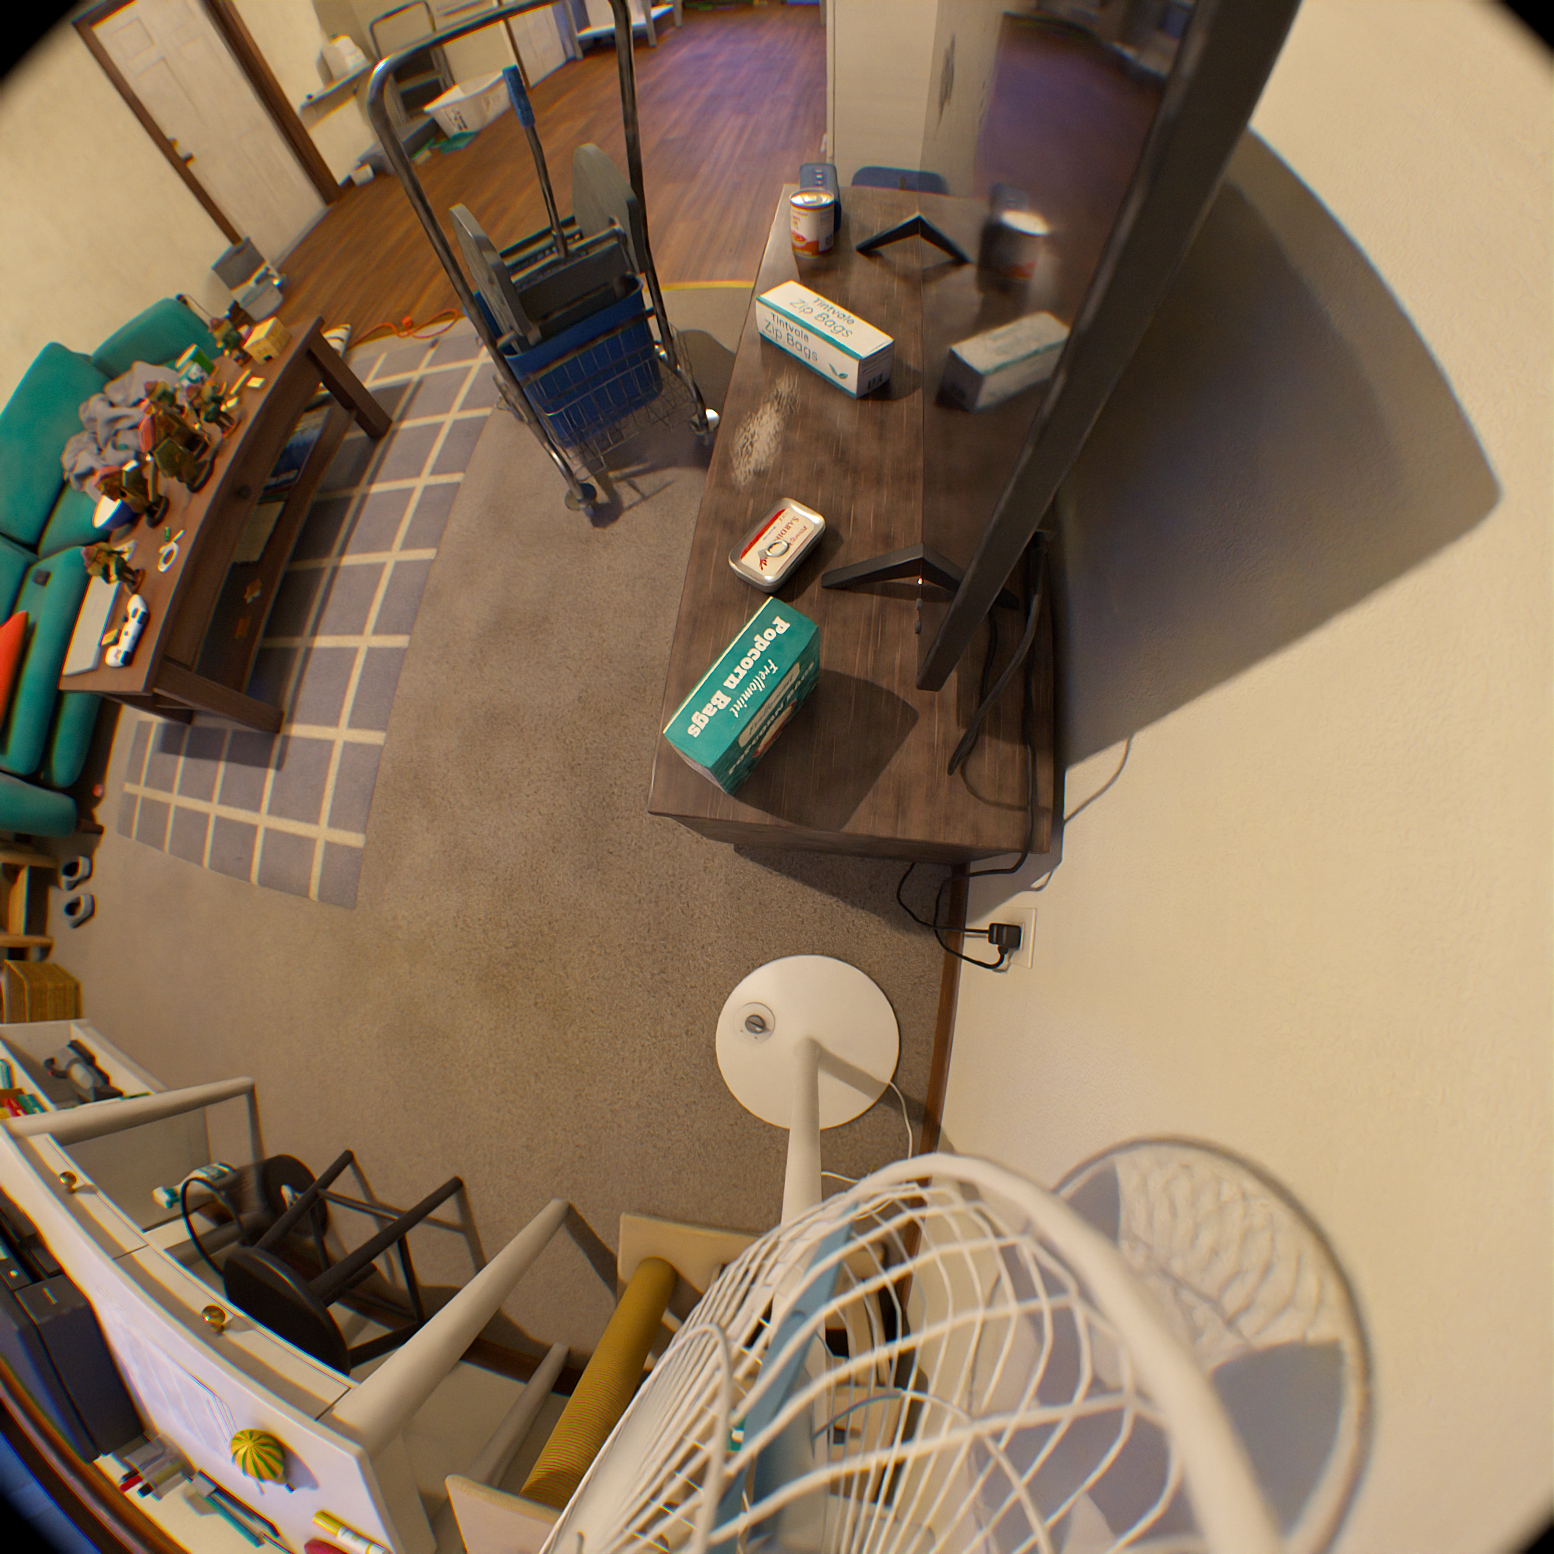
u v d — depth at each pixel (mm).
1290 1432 111
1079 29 90
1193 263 298
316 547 1256
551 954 1057
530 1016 1036
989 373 286
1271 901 271
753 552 610
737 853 1080
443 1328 517
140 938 1083
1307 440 230
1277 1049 240
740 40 2021
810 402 678
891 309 712
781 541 609
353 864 1095
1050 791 580
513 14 248
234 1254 533
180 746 1174
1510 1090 96
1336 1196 166
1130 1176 348
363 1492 230
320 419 1165
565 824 1100
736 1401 557
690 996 1036
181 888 1105
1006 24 155
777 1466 151
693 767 551
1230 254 251
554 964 1053
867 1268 896
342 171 1713
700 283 1373
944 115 392
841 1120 972
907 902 1054
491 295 715
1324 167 133
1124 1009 419
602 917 1067
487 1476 482
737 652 474
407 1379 401
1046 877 635
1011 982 699
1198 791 360
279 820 1120
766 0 2311
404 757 1139
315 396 1301
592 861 1086
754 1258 907
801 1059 859
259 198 1362
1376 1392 85
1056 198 155
